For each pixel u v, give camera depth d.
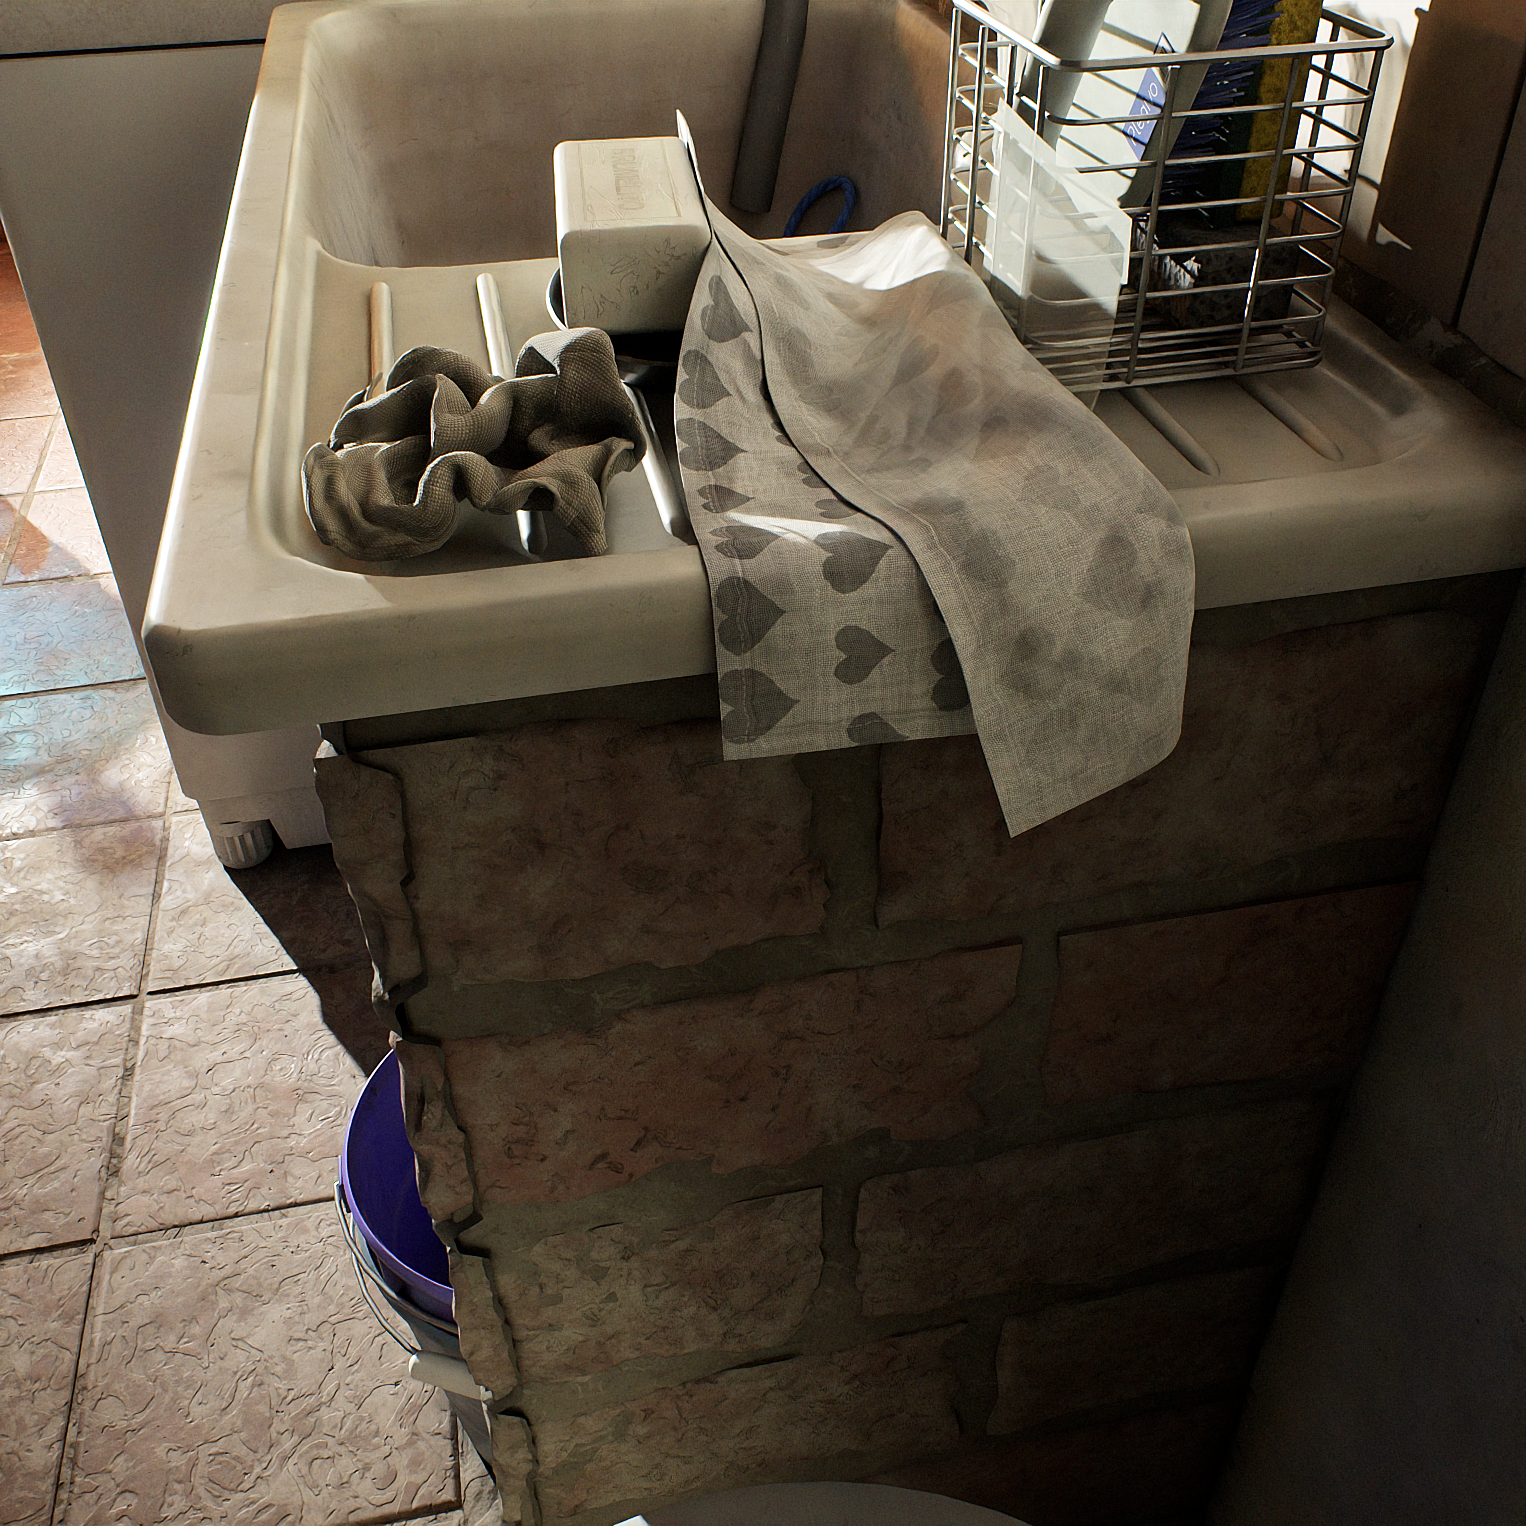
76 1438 1.165
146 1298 1.258
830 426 0.543
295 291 0.665
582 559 0.463
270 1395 1.188
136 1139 1.389
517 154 1.151
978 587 0.461
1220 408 0.569
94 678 1.984
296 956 1.572
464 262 1.169
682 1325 0.729
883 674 0.473
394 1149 1.077
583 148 0.624
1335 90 0.613
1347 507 0.486
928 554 0.461
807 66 1.162
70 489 2.413
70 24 1.152
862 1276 0.736
